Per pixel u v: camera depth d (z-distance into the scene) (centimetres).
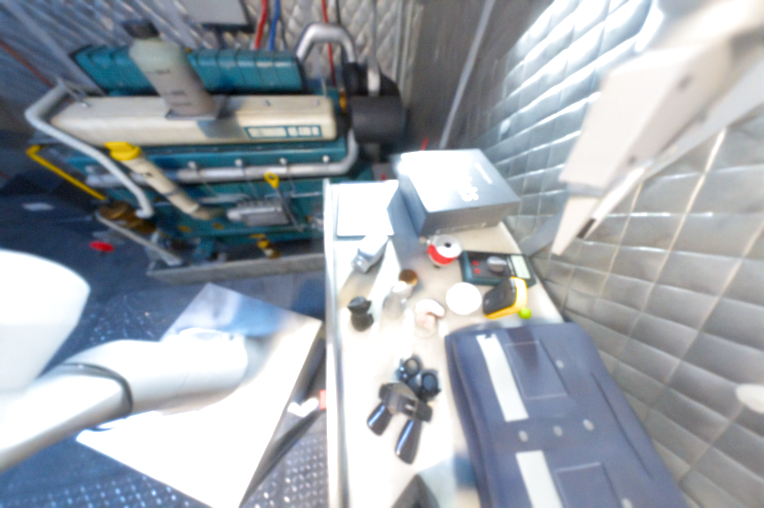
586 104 31.0
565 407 24.3
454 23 61.6
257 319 49.1
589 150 13.9
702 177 21.5
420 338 34.1
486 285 38.8
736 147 19.3
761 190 18.3
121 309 115.1
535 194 41.6
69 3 68.0
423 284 39.5
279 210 87.7
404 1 79.4
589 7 29.2
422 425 27.9
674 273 24.2
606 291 31.3
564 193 35.9
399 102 70.6
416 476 24.7
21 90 84.3
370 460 25.8
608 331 31.6
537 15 36.7
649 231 25.9
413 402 22.9
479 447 24.5
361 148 131.8
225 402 40.2
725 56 10.8
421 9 81.9
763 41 11.6
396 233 46.0
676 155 22.9
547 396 24.8
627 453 22.2
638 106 11.1
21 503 75.4
